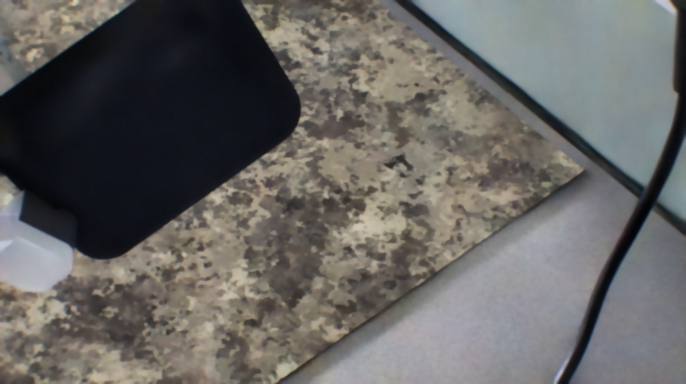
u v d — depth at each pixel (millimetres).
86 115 349
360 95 639
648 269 580
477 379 549
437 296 573
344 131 626
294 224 595
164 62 350
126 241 382
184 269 582
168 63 350
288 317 567
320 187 607
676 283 575
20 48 660
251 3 676
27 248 351
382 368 553
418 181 608
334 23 667
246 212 599
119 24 355
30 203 356
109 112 350
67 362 555
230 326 564
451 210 598
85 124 350
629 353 555
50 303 572
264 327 564
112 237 379
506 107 633
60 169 354
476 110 632
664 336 560
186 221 597
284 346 558
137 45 349
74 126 349
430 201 601
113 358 556
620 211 598
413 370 552
